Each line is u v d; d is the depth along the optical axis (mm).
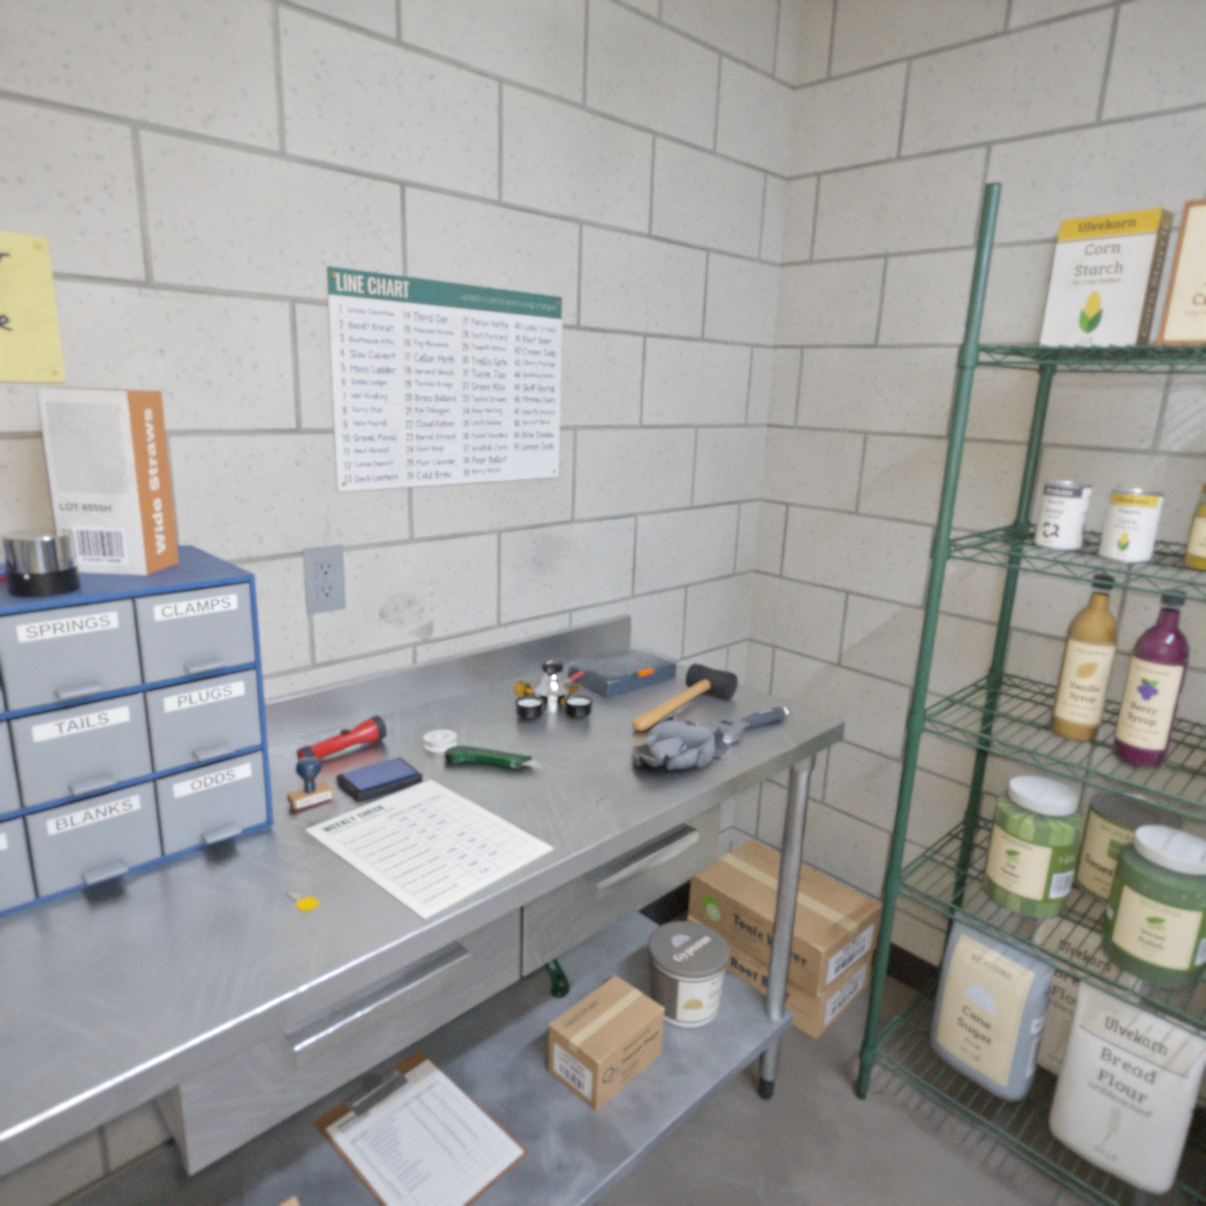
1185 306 1245
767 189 2008
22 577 899
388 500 1462
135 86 1076
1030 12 1619
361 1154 1390
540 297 1596
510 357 1576
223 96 1149
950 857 2015
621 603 1953
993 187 1327
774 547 2249
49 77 1013
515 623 1733
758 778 1388
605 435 1801
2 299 1023
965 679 1919
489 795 1240
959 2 1708
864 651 2099
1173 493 1570
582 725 1507
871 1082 1847
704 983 1662
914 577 1971
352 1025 880
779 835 2390
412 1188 1335
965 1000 1670
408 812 1180
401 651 1548
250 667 1071
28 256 1032
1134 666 1356
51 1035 767
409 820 1159
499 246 1512
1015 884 1540
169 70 1099
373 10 1267
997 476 1798
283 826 1135
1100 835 1592
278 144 1212
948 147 1767
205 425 1223
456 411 1517
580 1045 1502
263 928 925
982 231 1349
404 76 1322
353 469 1399
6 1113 686
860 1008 2069
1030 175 1662
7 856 917
